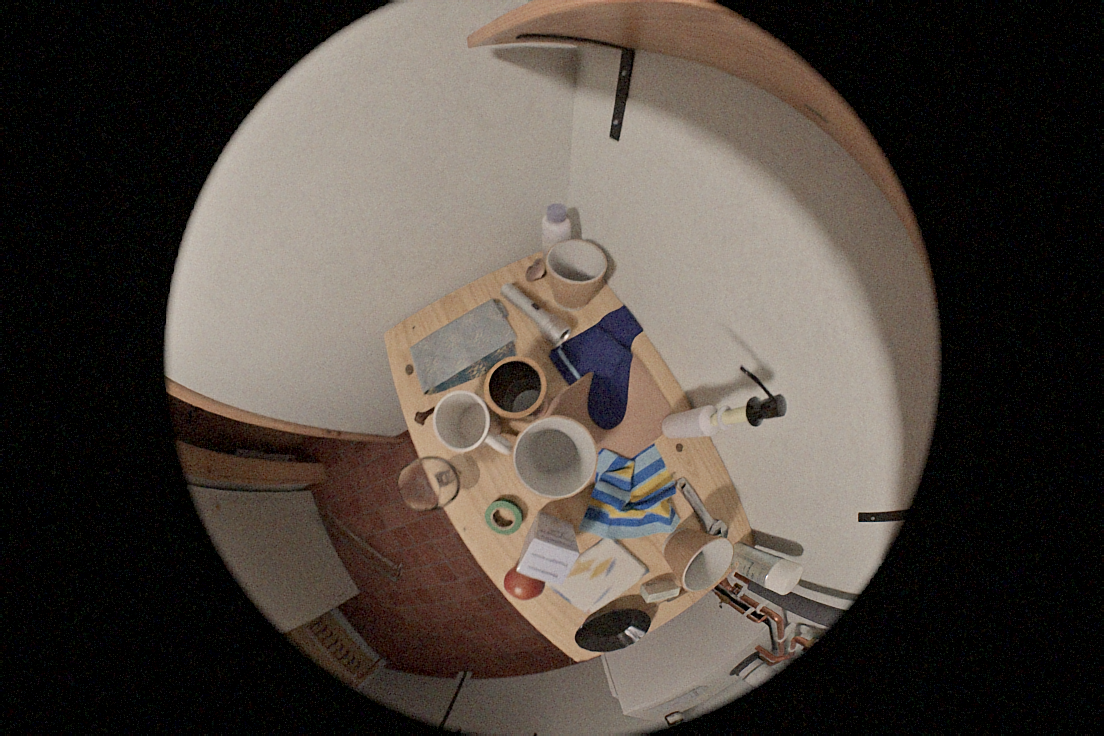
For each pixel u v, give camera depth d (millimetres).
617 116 184
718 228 186
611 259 416
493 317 434
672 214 234
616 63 111
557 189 387
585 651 194
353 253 261
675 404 389
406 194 244
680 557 222
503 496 334
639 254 338
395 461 1109
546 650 638
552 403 385
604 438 365
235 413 170
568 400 387
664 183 212
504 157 275
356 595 632
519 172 315
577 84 179
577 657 185
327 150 103
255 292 141
